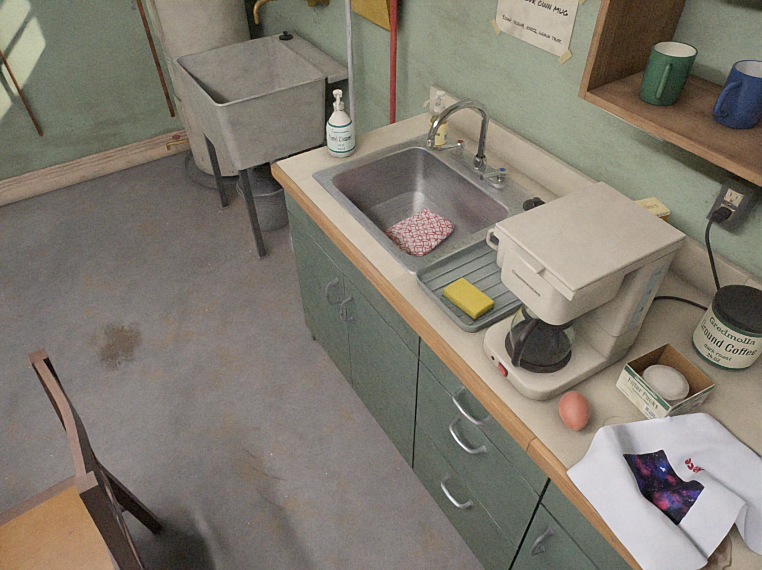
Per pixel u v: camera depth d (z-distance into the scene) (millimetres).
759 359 1193
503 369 1144
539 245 945
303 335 2453
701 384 1090
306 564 1763
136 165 3485
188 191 3271
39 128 3053
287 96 2355
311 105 2452
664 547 873
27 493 1946
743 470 962
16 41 2795
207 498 1923
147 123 3394
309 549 1796
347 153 1796
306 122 2496
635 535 894
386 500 1909
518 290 1010
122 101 3240
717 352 1153
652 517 895
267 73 2834
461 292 1299
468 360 1201
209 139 2651
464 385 1275
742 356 1132
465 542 1703
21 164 3143
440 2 1773
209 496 1928
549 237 960
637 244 943
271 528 1846
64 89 3039
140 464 2019
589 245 943
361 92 2447
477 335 1252
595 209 1016
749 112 983
